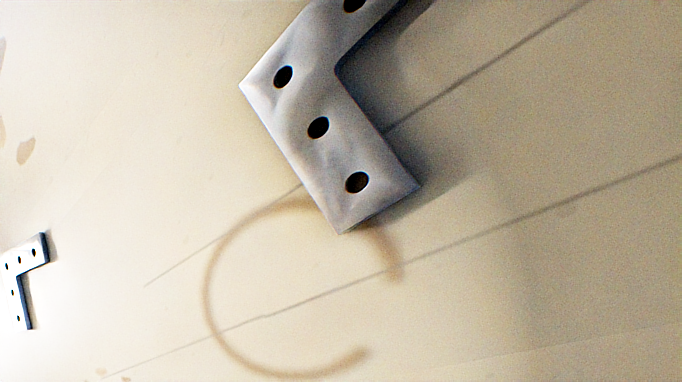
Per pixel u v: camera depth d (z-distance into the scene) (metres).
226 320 0.147
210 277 0.147
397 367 0.108
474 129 0.086
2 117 0.235
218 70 0.126
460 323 0.095
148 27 0.143
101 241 0.191
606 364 0.079
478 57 0.083
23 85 0.211
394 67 0.093
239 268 0.137
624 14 0.069
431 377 0.102
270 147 0.120
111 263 0.190
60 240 0.218
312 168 0.108
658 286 0.073
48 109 0.199
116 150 0.169
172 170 0.149
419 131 0.093
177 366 0.172
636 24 0.068
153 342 0.180
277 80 0.112
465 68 0.085
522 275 0.085
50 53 0.188
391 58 0.093
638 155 0.071
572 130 0.076
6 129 0.235
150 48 0.144
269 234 0.126
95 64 0.167
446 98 0.088
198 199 0.144
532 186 0.081
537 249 0.083
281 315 0.130
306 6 0.101
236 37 0.120
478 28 0.082
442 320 0.098
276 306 0.130
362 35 0.093
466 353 0.096
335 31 0.097
